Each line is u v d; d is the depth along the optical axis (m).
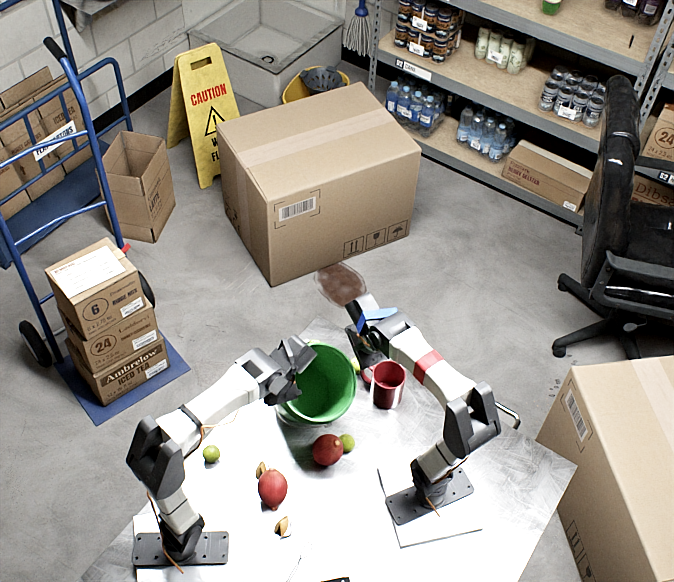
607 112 2.431
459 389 1.373
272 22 4.417
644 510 2.146
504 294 3.304
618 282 2.676
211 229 3.470
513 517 1.716
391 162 3.062
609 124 2.367
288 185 2.921
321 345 1.677
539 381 3.026
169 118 3.606
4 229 2.385
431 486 1.653
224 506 1.702
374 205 3.206
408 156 3.088
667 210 2.899
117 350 2.713
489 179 3.656
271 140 3.084
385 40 3.579
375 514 1.706
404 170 3.139
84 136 3.617
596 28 2.987
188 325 3.122
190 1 3.949
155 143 3.298
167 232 3.446
